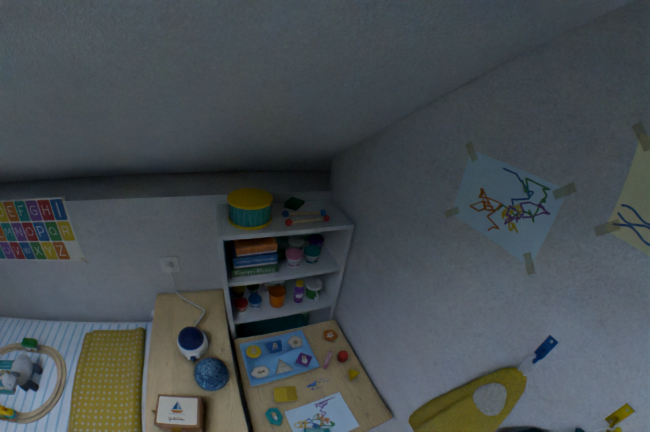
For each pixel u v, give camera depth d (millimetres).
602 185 216
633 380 122
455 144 477
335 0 233
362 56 352
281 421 578
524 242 339
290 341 885
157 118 463
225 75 363
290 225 786
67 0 124
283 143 775
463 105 446
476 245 436
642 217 160
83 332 693
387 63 372
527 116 322
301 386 711
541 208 311
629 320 157
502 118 368
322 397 680
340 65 375
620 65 162
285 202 914
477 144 426
